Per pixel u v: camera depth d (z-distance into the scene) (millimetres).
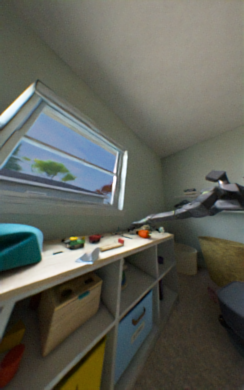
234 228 1104
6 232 273
